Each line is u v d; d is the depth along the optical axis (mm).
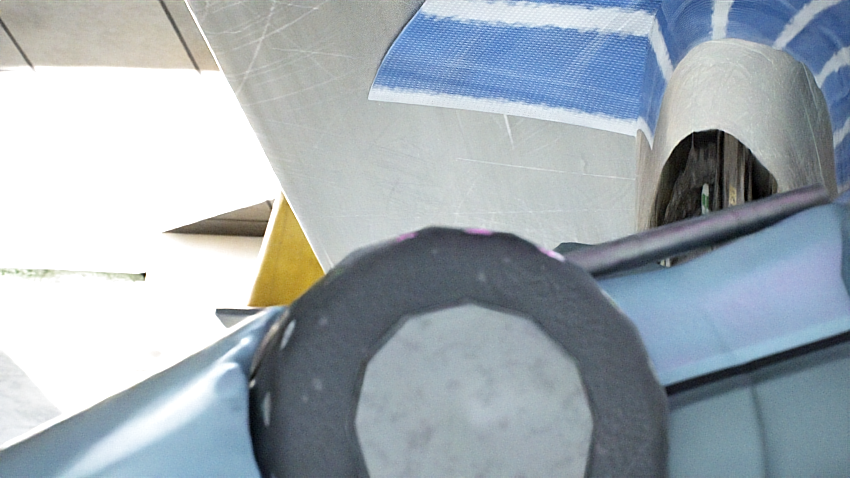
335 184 511
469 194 507
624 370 110
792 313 118
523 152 481
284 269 2153
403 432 106
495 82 446
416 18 424
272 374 107
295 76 459
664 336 116
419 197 513
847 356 115
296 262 2154
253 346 111
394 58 441
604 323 111
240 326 115
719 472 114
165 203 2628
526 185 498
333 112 474
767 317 118
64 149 2508
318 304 108
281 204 2196
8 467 105
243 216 2636
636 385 110
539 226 520
